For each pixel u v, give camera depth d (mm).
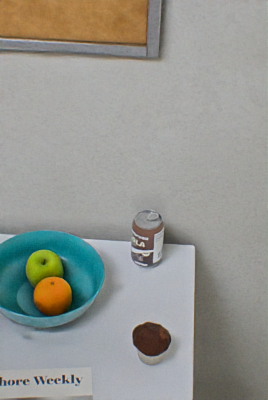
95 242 2272
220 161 2145
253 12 1913
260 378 2588
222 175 2169
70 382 1985
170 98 2048
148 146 2129
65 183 2206
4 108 2086
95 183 2202
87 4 1904
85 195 2225
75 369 2008
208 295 2405
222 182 2181
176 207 2234
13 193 2232
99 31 1940
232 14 1918
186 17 1927
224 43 1959
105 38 1949
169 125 2092
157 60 1992
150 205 2234
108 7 1906
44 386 1976
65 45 1955
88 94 2052
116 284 2182
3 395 1958
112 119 2089
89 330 2089
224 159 2141
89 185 2206
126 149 2137
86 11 1914
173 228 2274
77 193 2222
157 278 2198
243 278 2363
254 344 2507
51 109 2081
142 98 2052
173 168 2164
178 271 2215
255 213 2233
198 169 2162
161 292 2170
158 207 2236
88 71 2017
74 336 2076
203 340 2507
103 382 1995
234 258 2323
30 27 1942
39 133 2122
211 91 2032
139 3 1897
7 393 1962
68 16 1922
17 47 1963
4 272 2161
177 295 2165
